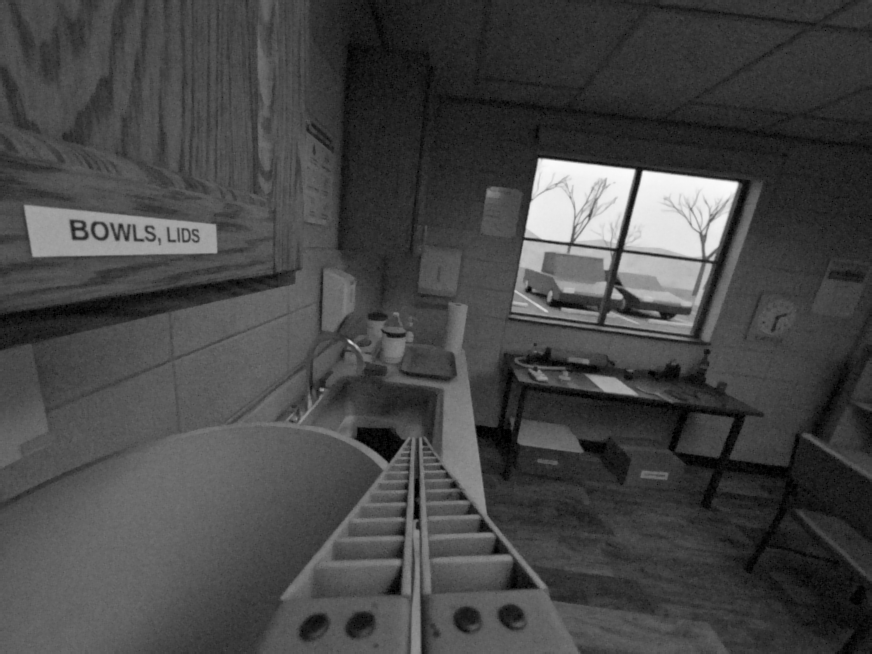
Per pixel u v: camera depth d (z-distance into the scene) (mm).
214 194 189
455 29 1366
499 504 1862
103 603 273
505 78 1700
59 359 382
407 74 1128
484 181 2092
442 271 2130
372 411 1273
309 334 1120
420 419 1268
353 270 1545
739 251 2106
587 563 1556
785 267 2106
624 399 1891
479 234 2173
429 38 1447
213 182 196
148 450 288
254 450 340
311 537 359
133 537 288
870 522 1118
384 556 71
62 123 118
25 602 225
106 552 272
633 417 2422
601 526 1791
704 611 1390
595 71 1536
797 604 1467
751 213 2053
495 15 1256
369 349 1432
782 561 1695
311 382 1011
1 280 102
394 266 2257
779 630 1345
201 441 316
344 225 1265
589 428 2464
